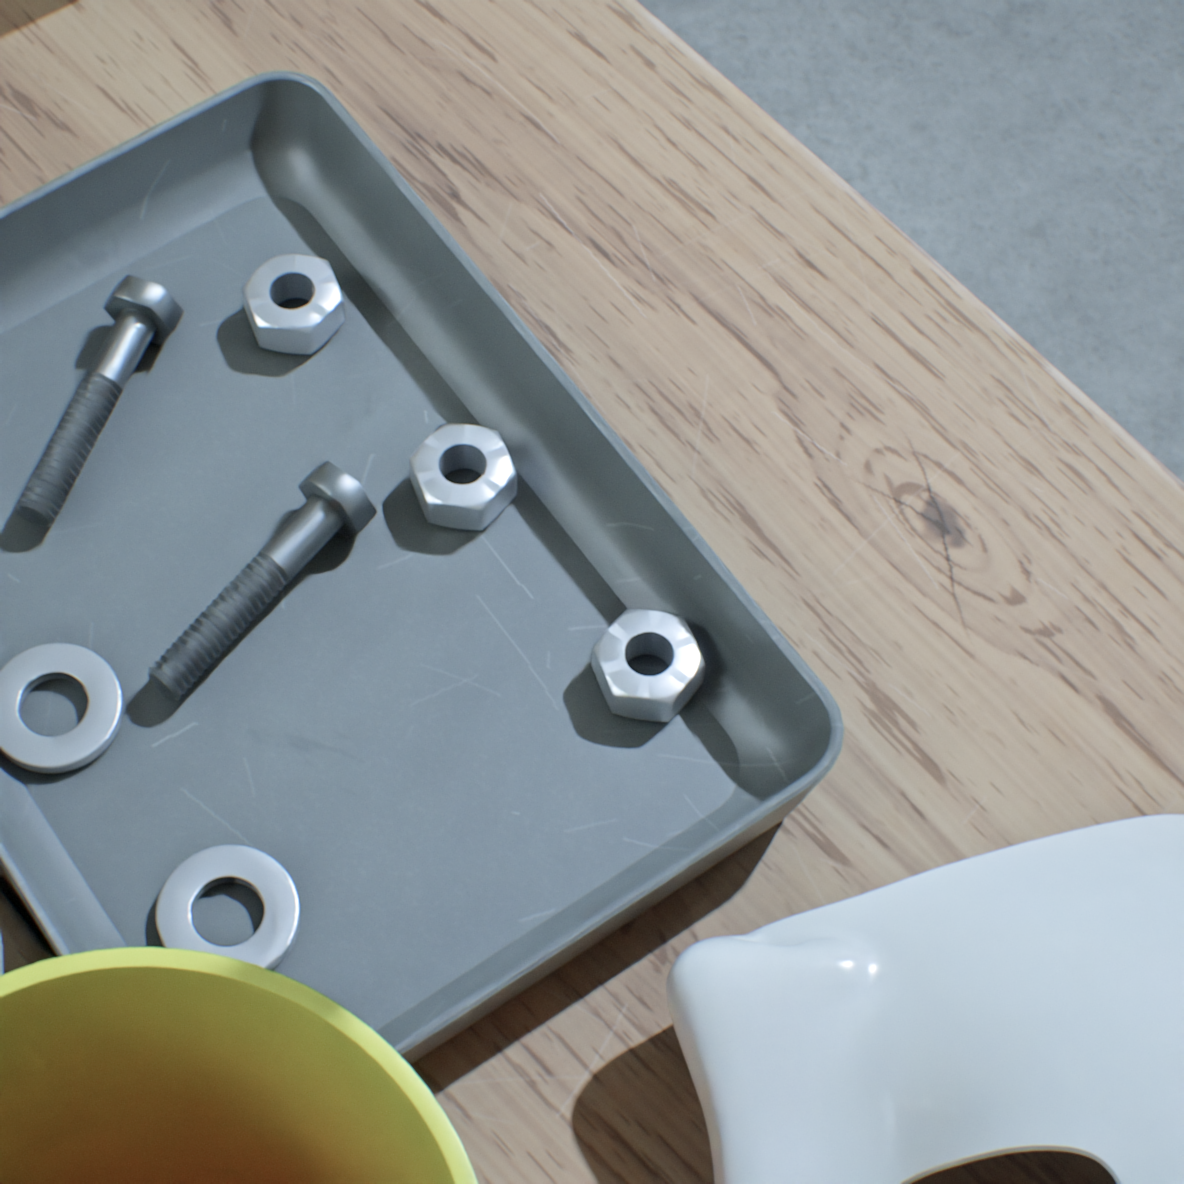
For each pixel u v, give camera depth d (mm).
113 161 489
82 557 466
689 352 495
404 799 444
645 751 450
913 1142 388
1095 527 478
